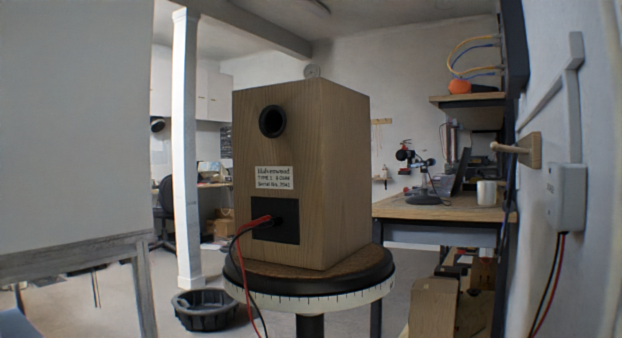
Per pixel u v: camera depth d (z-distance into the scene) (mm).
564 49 269
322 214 499
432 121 3741
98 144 726
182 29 2692
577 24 254
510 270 1591
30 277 585
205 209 5026
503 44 819
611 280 158
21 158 571
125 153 790
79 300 2316
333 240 524
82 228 686
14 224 554
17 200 562
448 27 3597
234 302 2131
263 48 4666
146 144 843
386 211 1365
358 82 4166
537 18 490
